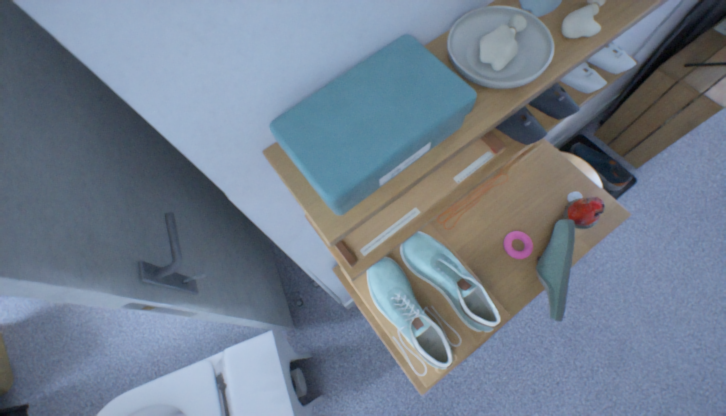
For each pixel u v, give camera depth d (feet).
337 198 1.068
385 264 2.877
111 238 2.038
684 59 4.791
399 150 1.108
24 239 1.505
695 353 4.936
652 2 1.502
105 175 2.212
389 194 1.261
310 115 1.179
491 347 5.132
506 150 2.097
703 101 4.619
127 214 2.280
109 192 2.185
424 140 1.158
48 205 1.693
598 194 3.218
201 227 3.377
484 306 2.781
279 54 1.084
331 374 5.148
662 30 4.398
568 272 2.718
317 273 3.116
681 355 4.937
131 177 2.497
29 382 5.412
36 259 1.522
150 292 2.201
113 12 0.742
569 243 2.762
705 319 5.084
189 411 3.684
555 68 1.414
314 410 4.989
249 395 3.647
